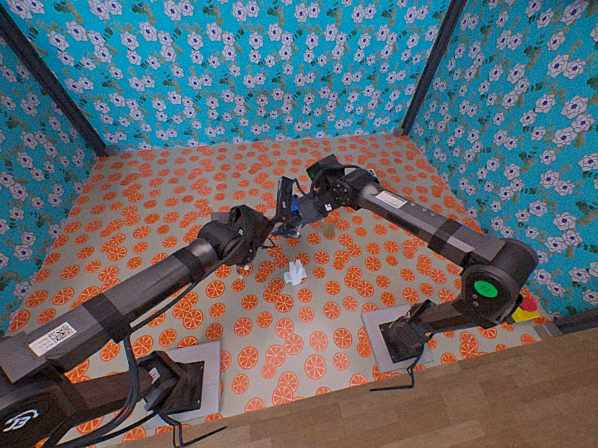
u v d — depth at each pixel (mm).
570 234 646
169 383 419
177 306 684
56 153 841
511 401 1182
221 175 1030
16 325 633
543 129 676
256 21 818
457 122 965
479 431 1104
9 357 216
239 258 421
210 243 371
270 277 754
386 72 1041
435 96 1064
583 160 600
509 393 1202
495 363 1282
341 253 821
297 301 711
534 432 1112
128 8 734
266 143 1190
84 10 719
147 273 314
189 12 768
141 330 641
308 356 624
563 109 626
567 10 594
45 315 651
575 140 610
